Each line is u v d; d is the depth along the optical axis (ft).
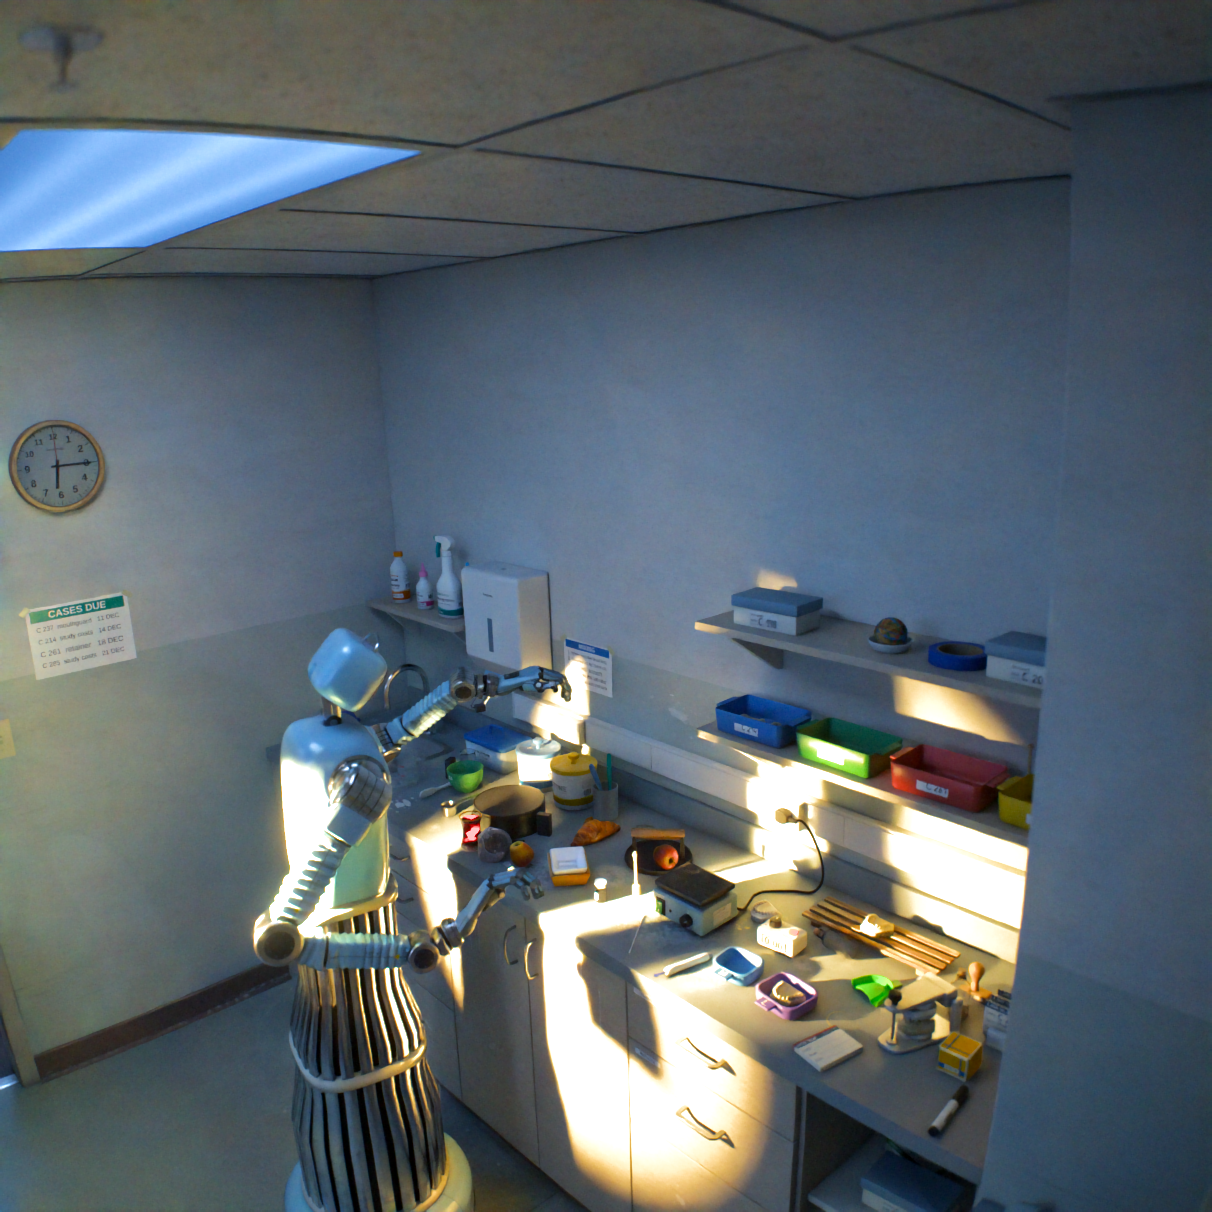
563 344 8.947
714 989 6.600
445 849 8.619
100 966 10.309
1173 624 3.770
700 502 8.084
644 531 8.638
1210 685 3.701
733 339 7.517
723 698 8.328
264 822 11.343
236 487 10.467
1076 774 4.188
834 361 6.906
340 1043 6.988
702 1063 6.358
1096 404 3.829
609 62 3.214
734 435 7.688
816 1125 6.131
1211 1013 3.878
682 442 8.103
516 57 3.116
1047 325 5.777
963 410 6.281
